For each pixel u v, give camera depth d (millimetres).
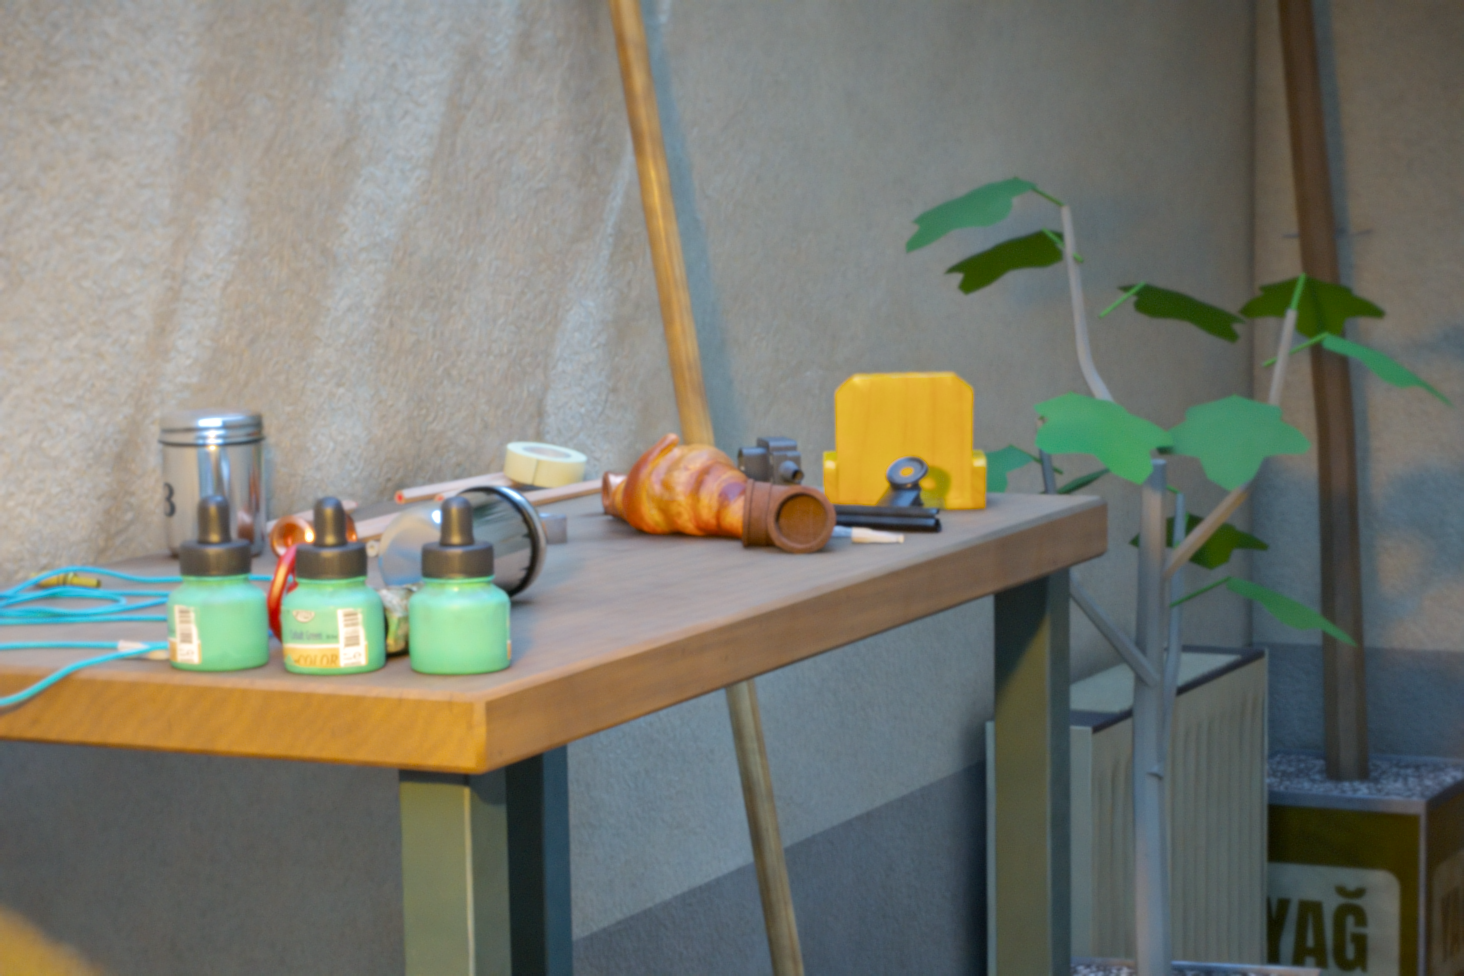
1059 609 2742
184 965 2661
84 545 2530
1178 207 4255
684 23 3216
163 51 2574
